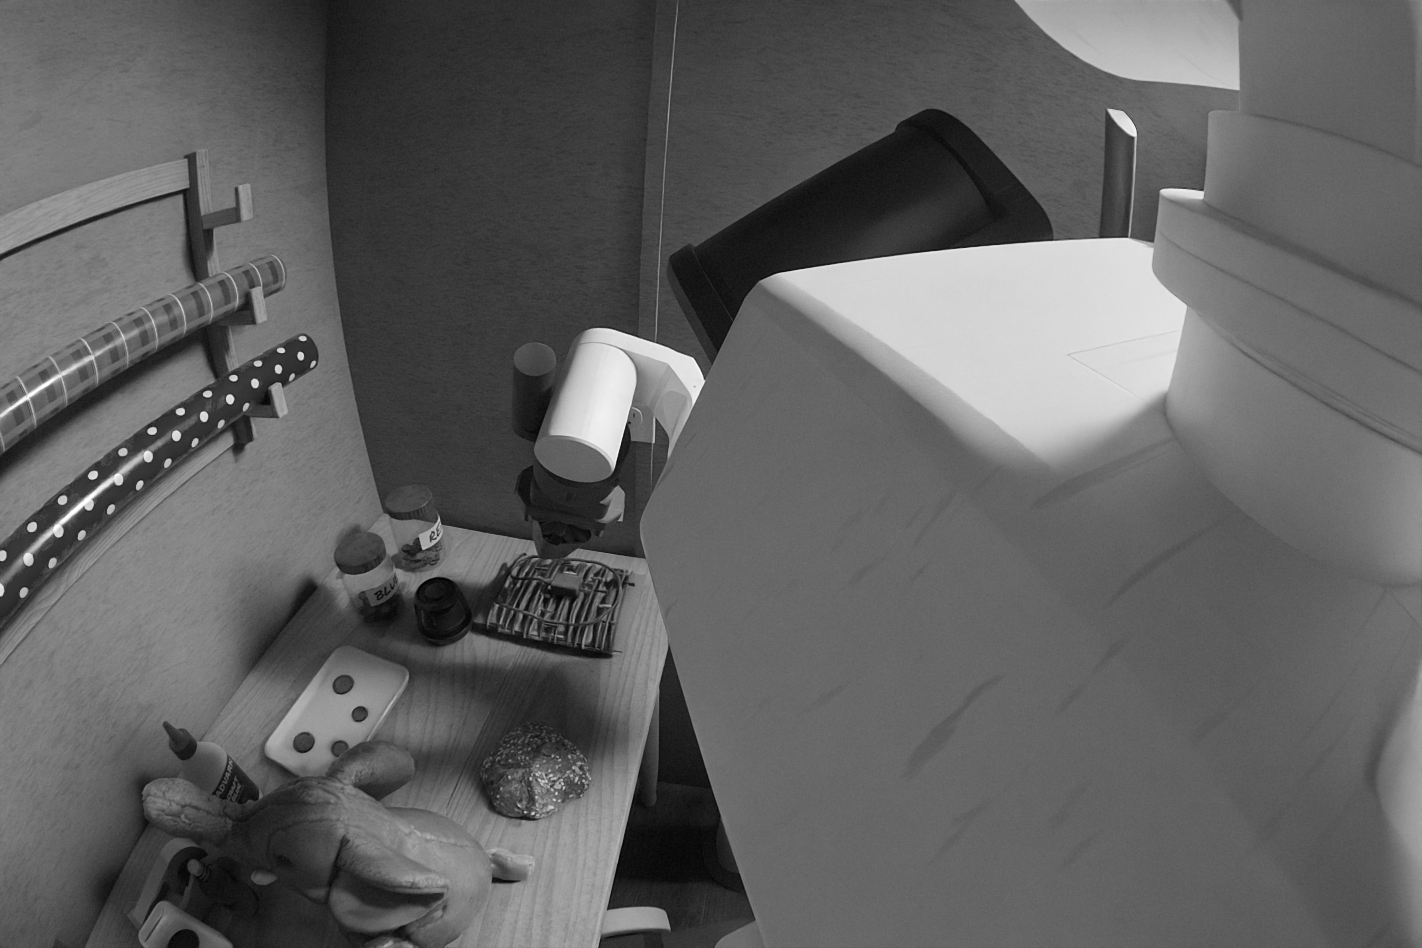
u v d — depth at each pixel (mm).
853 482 76
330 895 262
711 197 605
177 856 287
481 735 577
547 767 523
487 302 697
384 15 486
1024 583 50
